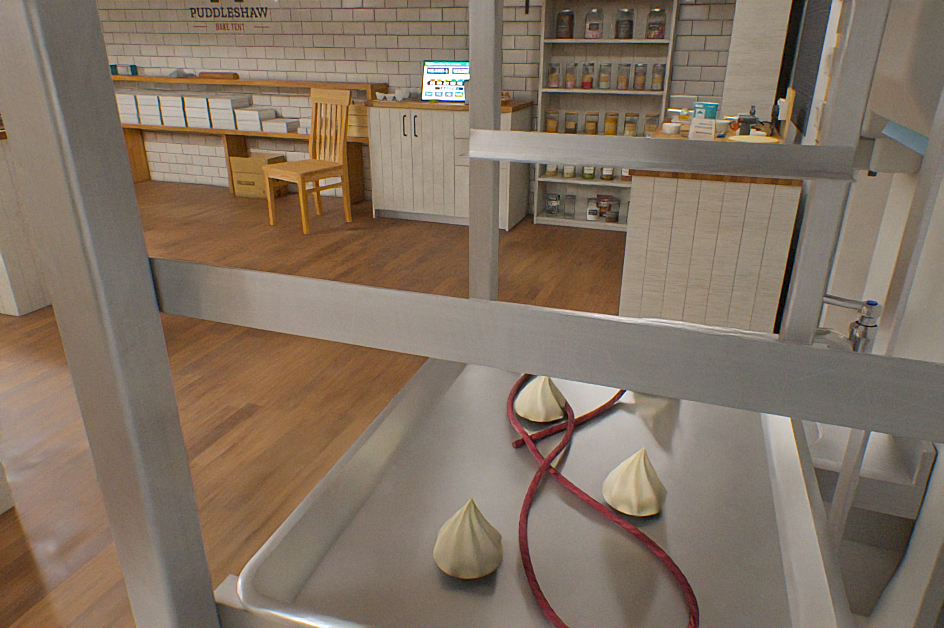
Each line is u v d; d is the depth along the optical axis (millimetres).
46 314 3408
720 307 2519
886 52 660
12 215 3271
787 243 2356
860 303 884
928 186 318
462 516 344
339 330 223
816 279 551
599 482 419
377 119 4975
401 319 213
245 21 5697
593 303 3597
